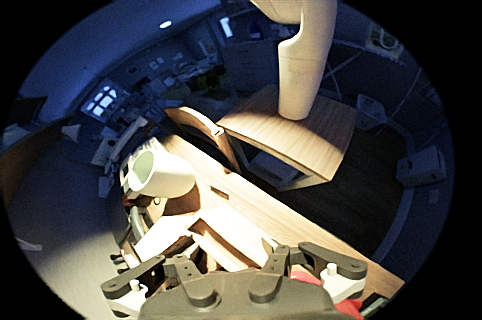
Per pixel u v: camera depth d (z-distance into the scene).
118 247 0.249
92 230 0.215
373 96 0.441
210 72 1.971
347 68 0.421
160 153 0.142
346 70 0.451
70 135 0.247
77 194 0.265
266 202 0.170
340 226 0.515
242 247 0.080
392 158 0.433
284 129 0.234
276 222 0.152
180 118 0.361
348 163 0.655
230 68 1.082
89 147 0.569
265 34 0.536
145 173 0.178
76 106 1.422
